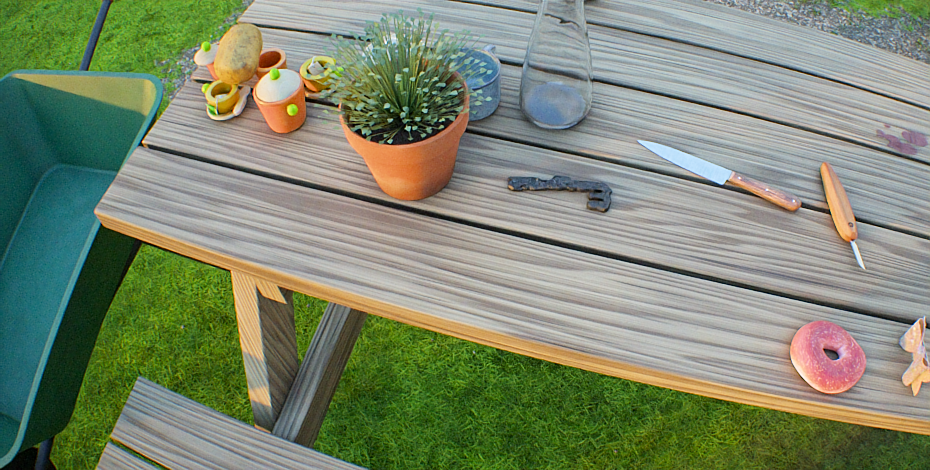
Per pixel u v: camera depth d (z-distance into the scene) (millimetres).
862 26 2369
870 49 1075
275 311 943
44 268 1197
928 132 954
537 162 886
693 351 725
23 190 1270
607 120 936
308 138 906
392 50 760
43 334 1117
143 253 1662
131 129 1244
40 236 1239
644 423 1433
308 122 925
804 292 773
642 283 777
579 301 762
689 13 1100
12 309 1141
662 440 1409
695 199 855
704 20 1090
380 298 757
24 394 1045
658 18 1087
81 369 1053
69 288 921
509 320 745
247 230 809
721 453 1388
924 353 683
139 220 813
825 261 800
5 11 2478
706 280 782
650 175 877
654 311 755
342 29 1055
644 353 723
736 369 711
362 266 782
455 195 850
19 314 1137
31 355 1091
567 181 856
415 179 795
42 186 1311
